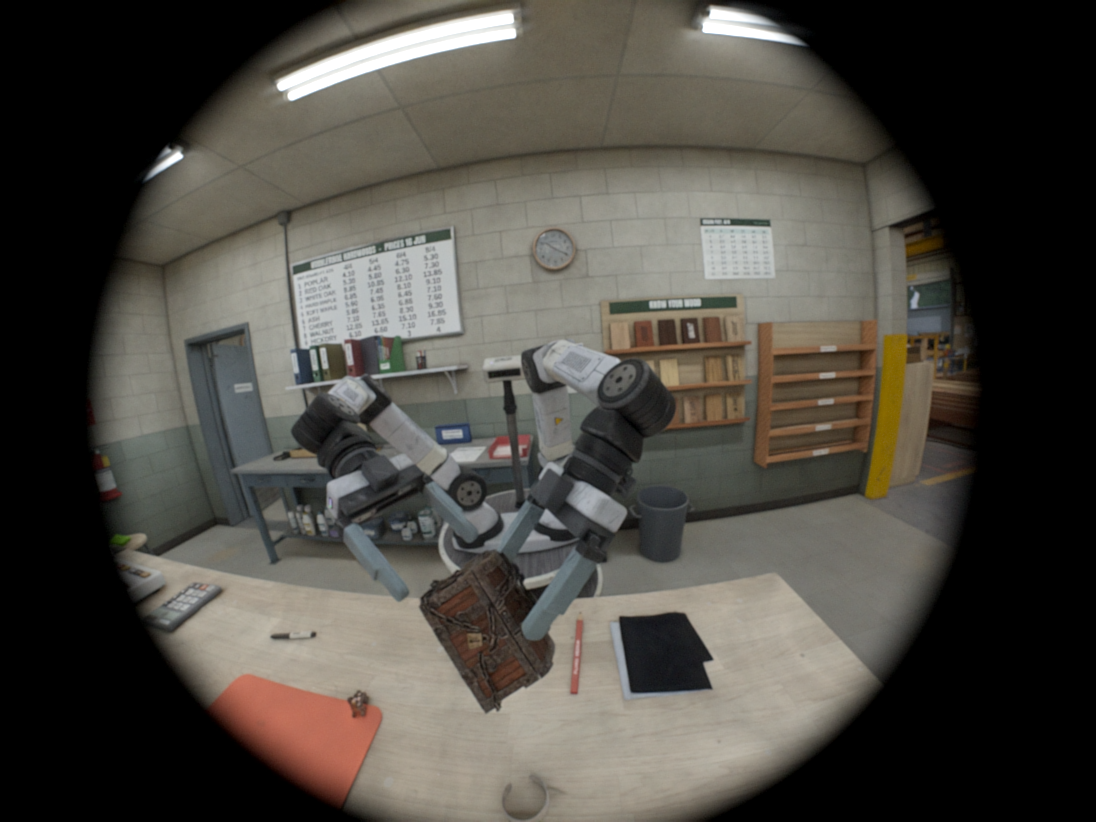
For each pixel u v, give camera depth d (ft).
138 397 6.335
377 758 0.986
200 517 7.929
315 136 4.313
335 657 1.533
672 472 7.155
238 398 9.253
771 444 6.833
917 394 6.207
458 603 0.814
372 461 1.057
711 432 6.920
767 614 1.564
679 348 6.323
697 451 7.024
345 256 6.595
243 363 9.646
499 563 0.944
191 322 7.217
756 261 6.123
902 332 5.645
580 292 6.537
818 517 6.397
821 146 5.060
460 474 2.722
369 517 1.054
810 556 5.194
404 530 6.687
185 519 7.397
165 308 7.137
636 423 1.026
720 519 7.259
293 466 5.984
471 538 1.131
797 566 5.032
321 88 3.365
